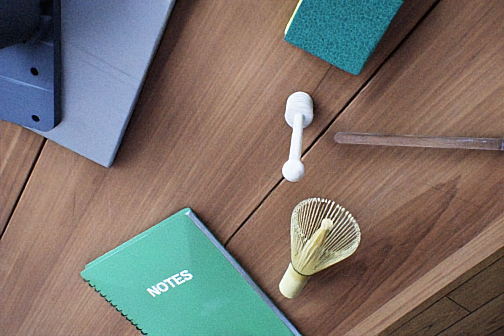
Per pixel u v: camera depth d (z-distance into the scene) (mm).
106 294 438
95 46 308
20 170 387
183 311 435
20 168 386
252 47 303
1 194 405
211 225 389
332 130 327
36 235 426
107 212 398
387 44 290
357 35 267
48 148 371
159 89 329
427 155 326
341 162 339
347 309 419
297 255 368
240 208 375
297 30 270
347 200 356
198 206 381
